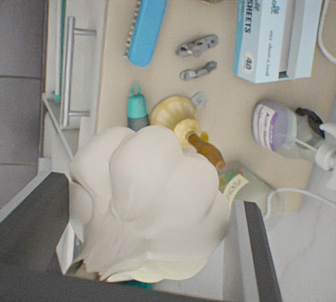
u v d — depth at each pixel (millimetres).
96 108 589
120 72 565
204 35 593
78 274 116
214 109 650
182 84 610
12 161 1373
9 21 1205
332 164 541
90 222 128
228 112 663
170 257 127
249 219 117
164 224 122
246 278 91
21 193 116
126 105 588
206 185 125
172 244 126
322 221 790
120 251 122
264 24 554
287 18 576
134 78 577
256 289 88
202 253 129
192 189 122
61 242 1056
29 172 1411
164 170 122
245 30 587
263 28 556
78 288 67
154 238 127
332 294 770
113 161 126
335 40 692
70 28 594
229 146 691
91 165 129
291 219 870
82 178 130
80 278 69
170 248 126
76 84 992
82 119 710
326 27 674
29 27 1233
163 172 122
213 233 129
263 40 563
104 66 553
